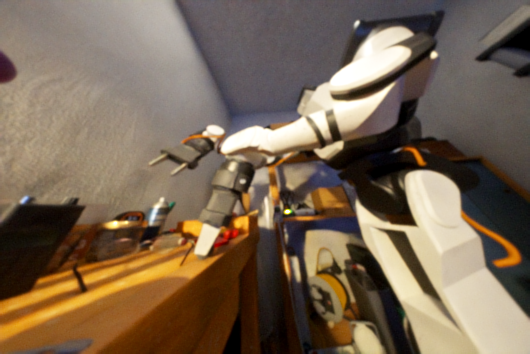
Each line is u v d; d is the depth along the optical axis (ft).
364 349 1.669
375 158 0.983
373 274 2.378
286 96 5.835
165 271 0.564
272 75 4.909
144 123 1.970
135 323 0.290
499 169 2.866
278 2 3.230
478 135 3.125
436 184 0.796
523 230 2.327
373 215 1.151
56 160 1.113
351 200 2.616
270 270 3.031
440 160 1.019
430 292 0.782
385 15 3.548
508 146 2.756
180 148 1.324
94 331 0.271
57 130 1.142
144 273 0.558
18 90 0.984
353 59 0.840
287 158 1.962
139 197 1.764
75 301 0.385
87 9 1.456
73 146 1.225
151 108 2.135
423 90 0.535
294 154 1.998
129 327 0.278
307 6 3.321
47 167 1.063
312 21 3.590
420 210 0.727
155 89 2.262
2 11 0.959
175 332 0.386
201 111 3.783
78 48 1.349
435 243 0.642
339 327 2.155
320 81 5.261
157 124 2.211
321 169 4.635
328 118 0.561
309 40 3.986
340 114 0.524
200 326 0.495
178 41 2.957
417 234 0.714
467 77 3.172
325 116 0.573
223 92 5.444
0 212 0.442
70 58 1.280
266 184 4.518
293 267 2.258
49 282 0.534
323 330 2.122
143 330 0.303
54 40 1.190
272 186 2.734
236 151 0.844
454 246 0.635
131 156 1.729
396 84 0.433
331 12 3.446
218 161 4.623
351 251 2.662
